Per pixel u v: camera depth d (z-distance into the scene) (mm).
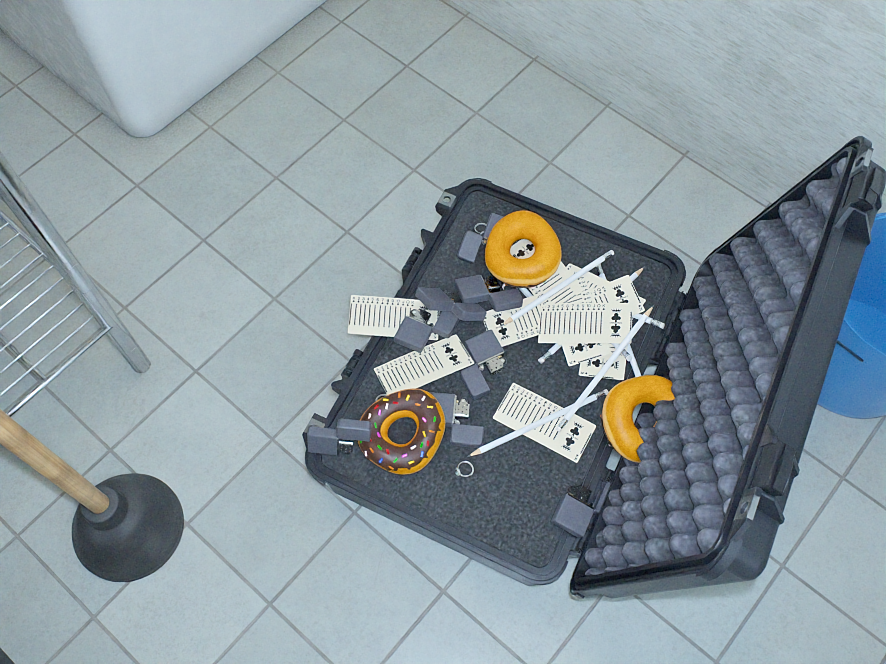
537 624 1069
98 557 1046
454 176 1363
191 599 1079
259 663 1047
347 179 1359
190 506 1131
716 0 1149
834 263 799
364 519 1125
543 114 1419
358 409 1062
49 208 1332
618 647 1058
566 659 1052
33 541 1109
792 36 1109
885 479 1153
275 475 1150
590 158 1381
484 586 1089
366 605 1078
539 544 992
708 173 1369
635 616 1074
